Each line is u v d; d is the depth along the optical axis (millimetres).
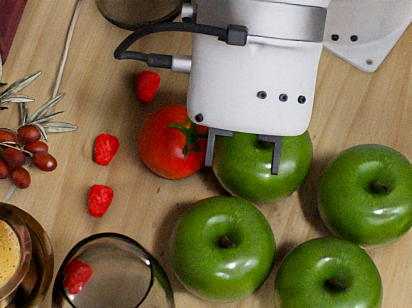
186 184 878
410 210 801
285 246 856
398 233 806
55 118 903
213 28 628
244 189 820
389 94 914
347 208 798
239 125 654
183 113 847
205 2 648
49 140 894
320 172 884
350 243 788
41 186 877
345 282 773
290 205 871
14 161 859
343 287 756
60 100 910
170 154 835
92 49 931
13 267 777
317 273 774
